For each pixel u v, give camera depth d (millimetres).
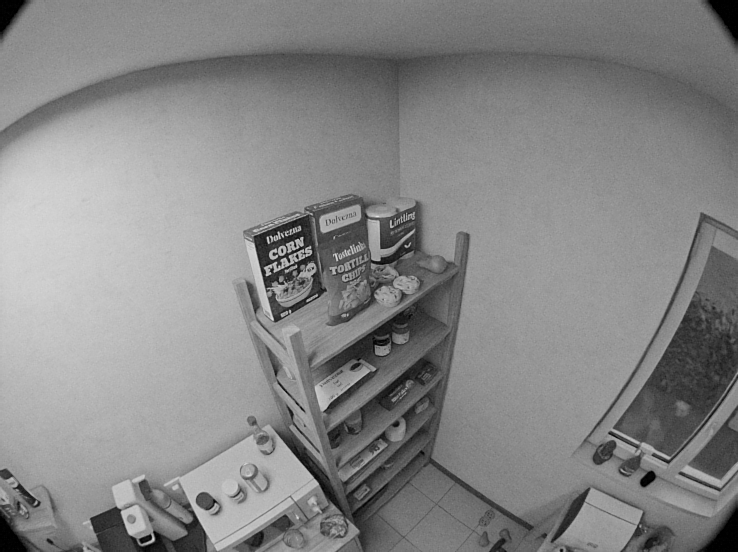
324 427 901
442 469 1968
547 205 871
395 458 1692
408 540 1567
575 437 1061
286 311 935
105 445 715
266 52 689
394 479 1872
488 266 1131
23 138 352
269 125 817
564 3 269
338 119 970
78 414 631
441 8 400
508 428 1355
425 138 1108
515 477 1437
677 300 687
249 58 692
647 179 604
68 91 387
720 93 253
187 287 815
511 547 1403
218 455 1046
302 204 1001
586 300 876
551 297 975
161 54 448
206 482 936
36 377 510
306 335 865
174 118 629
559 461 1164
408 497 1844
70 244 540
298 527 1012
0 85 112
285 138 869
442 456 1921
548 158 808
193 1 255
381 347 1163
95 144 512
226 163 774
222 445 1094
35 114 355
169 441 906
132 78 510
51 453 545
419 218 1296
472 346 1348
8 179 352
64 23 128
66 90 372
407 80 1047
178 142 661
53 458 550
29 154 383
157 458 882
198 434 993
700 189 480
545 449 1212
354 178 1114
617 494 924
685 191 522
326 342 838
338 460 1104
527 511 1455
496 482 1583
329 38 620
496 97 842
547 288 975
